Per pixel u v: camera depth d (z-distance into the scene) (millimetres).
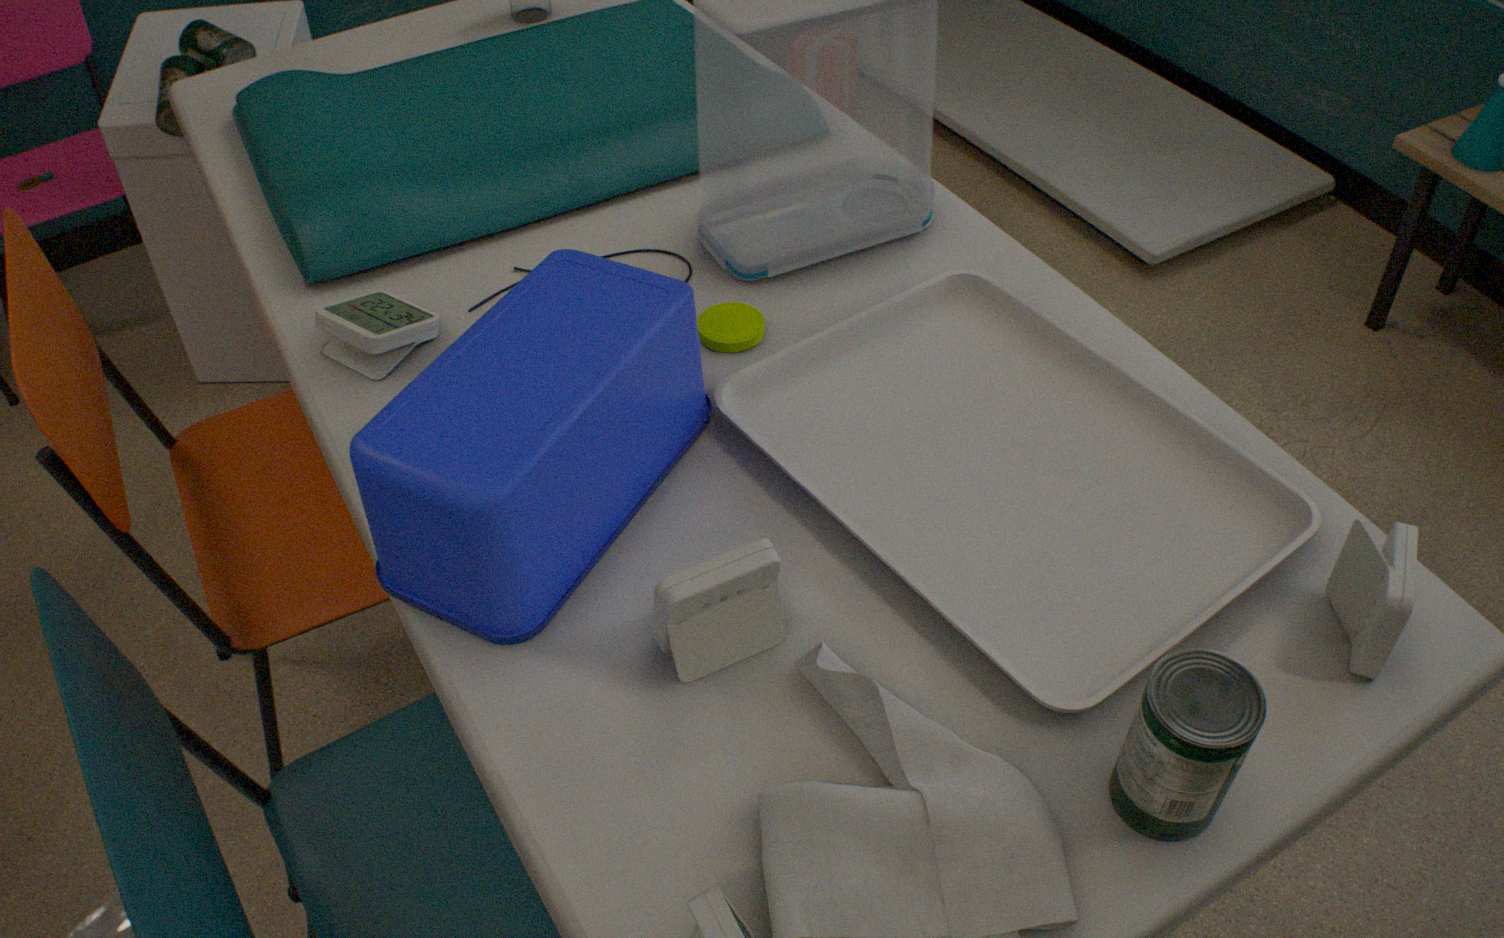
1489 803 1546
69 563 1907
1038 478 970
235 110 1426
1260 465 949
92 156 2185
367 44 1581
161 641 1792
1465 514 1937
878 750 789
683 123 1319
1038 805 741
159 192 1932
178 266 2039
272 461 1423
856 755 794
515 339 896
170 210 1957
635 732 810
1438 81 2287
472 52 1502
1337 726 797
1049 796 768
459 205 1221
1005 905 706
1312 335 2282
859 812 729
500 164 1275
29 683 1732
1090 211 2470
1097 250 2486
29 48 2127
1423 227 2456
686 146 1301
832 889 707
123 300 2433
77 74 2290
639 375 899
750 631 843
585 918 714
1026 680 808
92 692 774
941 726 779
